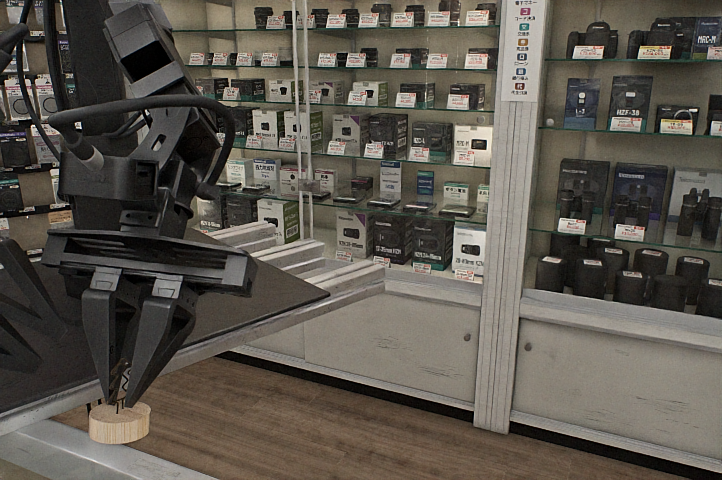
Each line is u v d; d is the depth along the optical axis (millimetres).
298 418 2100
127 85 2258
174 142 440
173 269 418
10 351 354
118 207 718
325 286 786
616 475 1816
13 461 576
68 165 343
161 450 1938
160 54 469
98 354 405
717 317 1670
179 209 444
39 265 848
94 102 682
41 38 2055
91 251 461
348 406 2167
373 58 1982
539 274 1867
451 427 2046
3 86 2069
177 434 2017
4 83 2038
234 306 713
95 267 425
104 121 693
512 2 1599
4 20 2018
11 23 2030
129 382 403
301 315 768
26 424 565
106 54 678
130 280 442
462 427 2046
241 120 2262
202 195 482
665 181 1851
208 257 434
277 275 807
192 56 2183
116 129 703
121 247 439
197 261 448
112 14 503
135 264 421
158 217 408
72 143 316
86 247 452
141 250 441
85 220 700
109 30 466
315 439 1988
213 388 2284
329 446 1953
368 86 1995
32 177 2191
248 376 2365
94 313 405
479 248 1997
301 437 1998
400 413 2125
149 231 409
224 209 2444
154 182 377
